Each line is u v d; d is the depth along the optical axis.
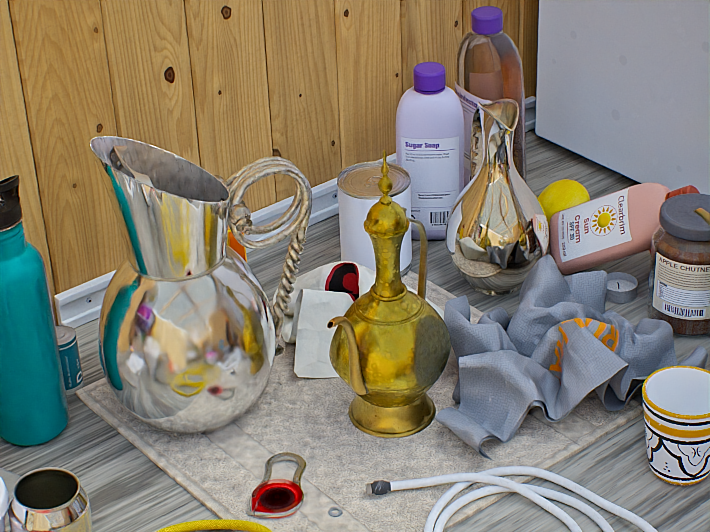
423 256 1.488
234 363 1.428
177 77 1.642
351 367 1.413
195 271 1.405
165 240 1.376
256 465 1.451
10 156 1.547
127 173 1.436
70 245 1.638
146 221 1.364
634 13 1.768
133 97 1.615
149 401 1.435
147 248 1.387
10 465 1.471
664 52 1.753
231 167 1.740
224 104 1.698
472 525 1.375
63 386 1.491
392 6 1.801
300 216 1.462
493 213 1.628
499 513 1.387
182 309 1.402
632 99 1.820
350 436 1.483
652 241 1.639
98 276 1.679
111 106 1.601
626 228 1.650
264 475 1.428
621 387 1.515
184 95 1.657
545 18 1.887
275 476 1.436
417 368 1.426
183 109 1.664
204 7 1.628
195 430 1.470
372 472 1.436
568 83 1.897
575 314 1.532
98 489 1.436
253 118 1.733
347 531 1.368
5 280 1.390
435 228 1.783
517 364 1.458
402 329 1.421
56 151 1.579
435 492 1.408
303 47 1.738
